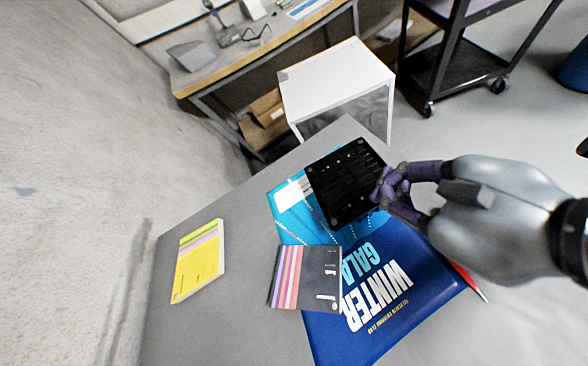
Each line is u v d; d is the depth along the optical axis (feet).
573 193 3.480
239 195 1.842
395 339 1.009
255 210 1.686
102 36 3.642
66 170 1.690
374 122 2.806
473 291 1.031
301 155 1.917
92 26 3.605
